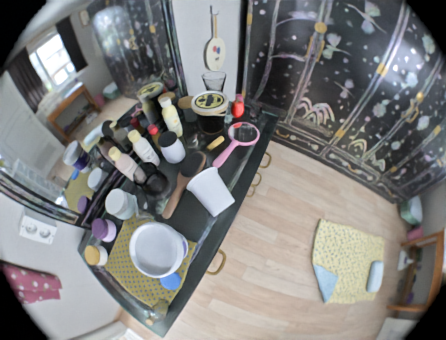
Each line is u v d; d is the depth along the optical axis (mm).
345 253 796
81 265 280
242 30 673
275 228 975
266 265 836
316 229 948
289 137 1200
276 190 1133
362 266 693
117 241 300
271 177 1195
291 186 1149
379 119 561
